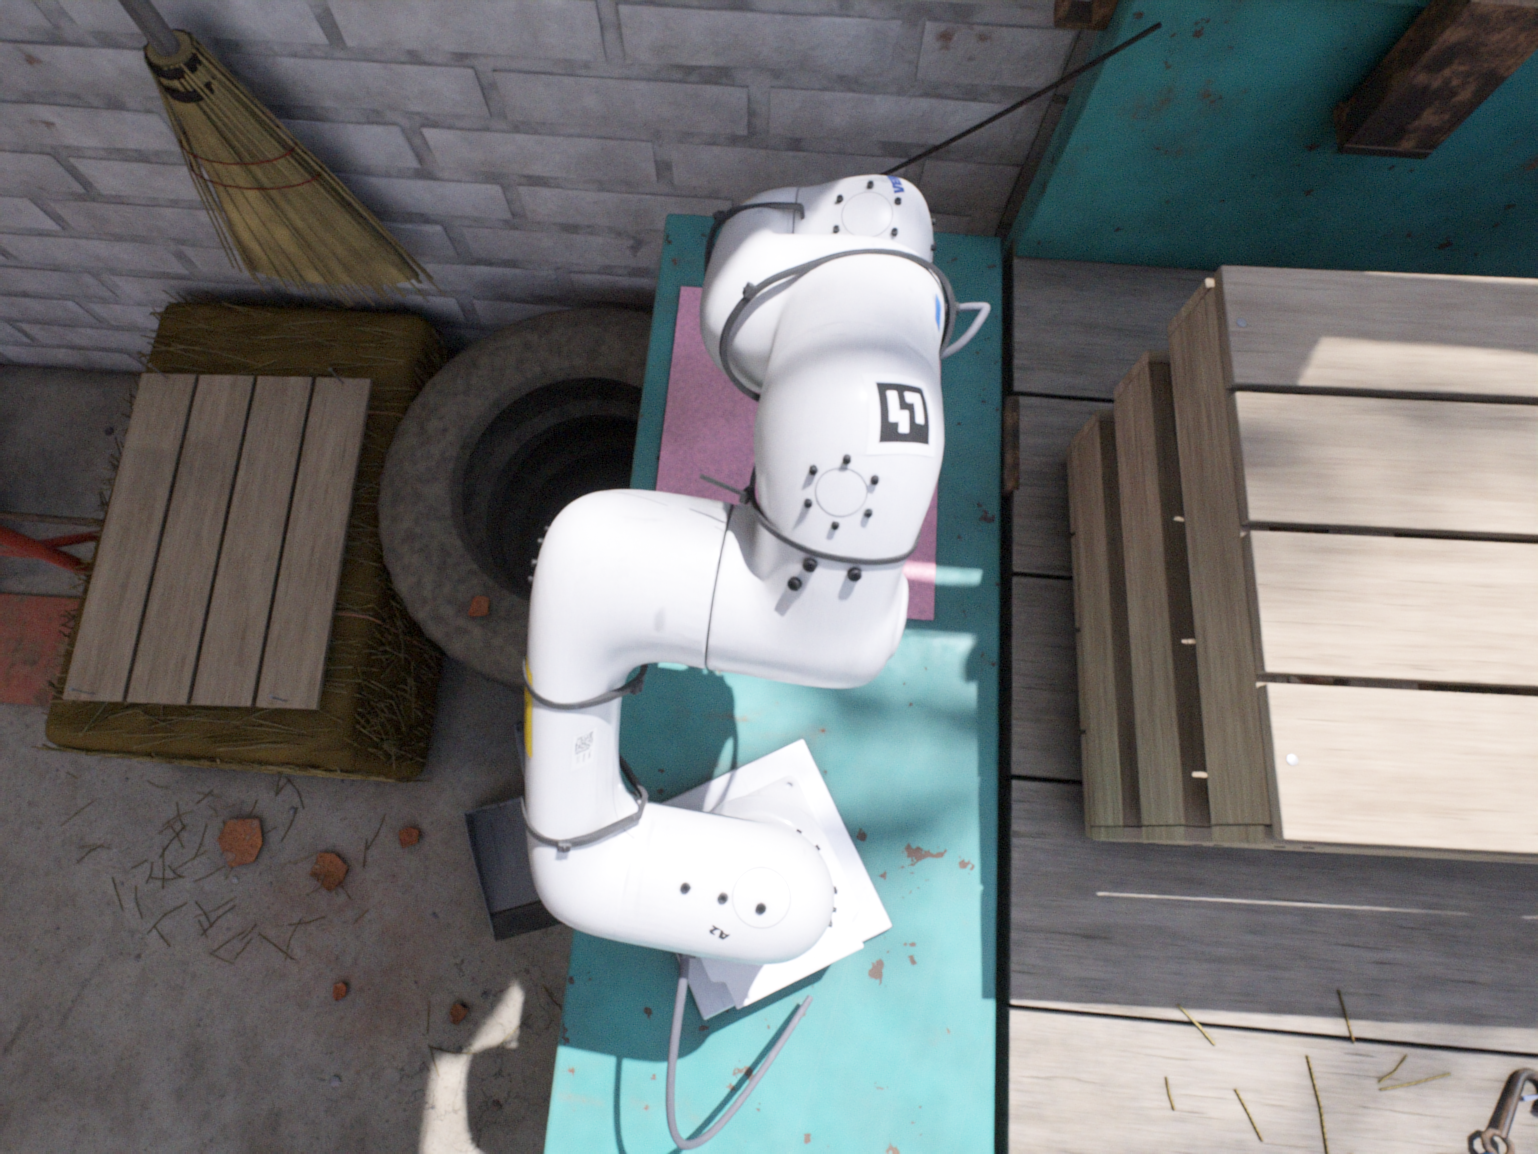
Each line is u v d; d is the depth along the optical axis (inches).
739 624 15.52
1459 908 29.77
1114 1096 28.34
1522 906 29.77
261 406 53.17
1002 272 38.64
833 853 27.27
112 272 56.89
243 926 59.47
